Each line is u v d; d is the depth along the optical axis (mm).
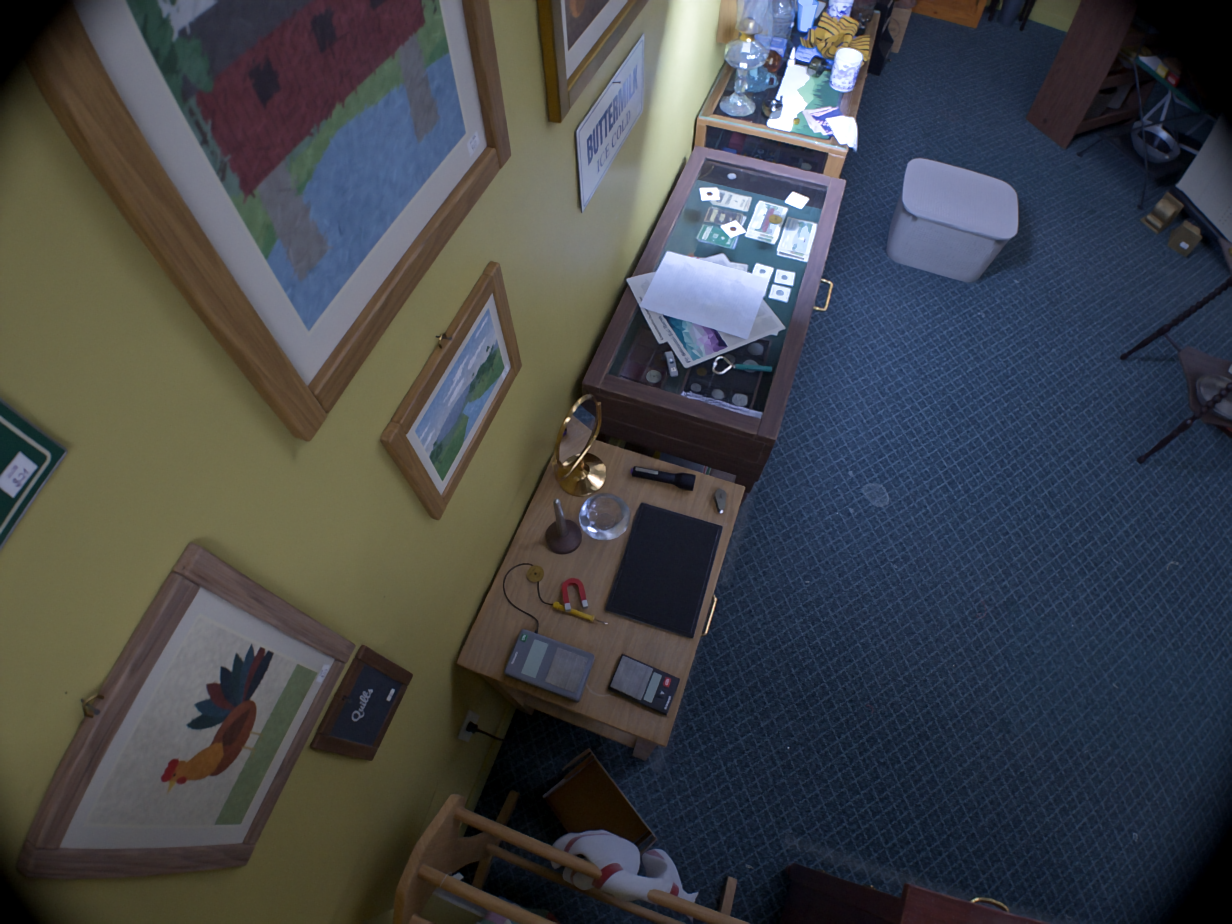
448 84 634
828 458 2355
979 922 924
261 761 680
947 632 2039
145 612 478
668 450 1556
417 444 821
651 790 1847
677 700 1207
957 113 3398
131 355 402
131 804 493
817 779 1846
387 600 902
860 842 1758
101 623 437
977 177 2657
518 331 1063
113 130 316
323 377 588
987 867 1703
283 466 597
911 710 1928
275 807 756
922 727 1902
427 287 747
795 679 1986
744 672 2001
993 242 2512
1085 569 2120
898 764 1855
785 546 2196
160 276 404
